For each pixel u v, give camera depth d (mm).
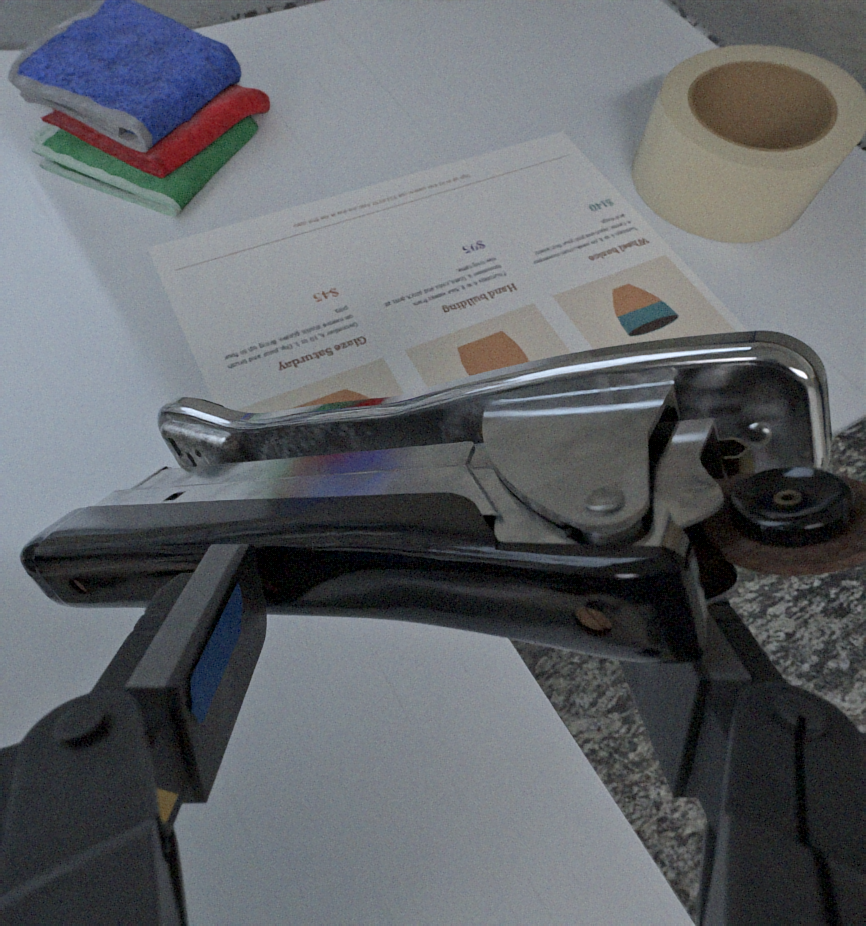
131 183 359
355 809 227
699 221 373
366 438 151
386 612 106
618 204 389
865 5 539
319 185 382
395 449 132
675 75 373
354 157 396
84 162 364
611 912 217
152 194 355
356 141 403
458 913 214
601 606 77
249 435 175
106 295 331
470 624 95
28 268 336
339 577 105
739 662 81
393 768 234
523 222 376
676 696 85
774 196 351
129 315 326
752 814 61
